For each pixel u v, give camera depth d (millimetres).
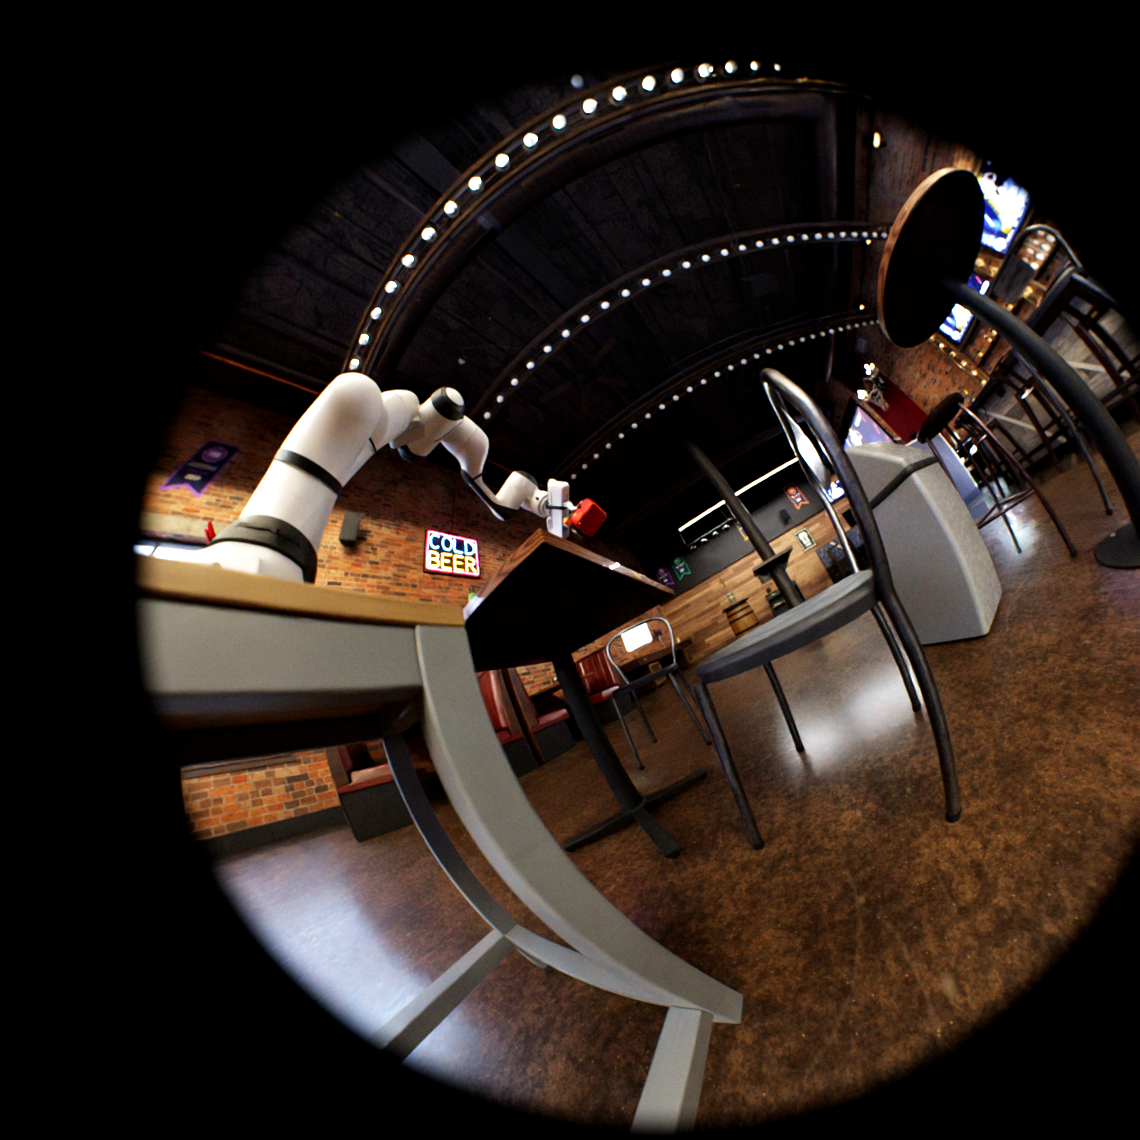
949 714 267
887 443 609
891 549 652
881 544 203
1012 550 339
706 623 9023
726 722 1253
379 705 135
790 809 387
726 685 2221
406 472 2214
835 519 534
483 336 1467
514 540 4435
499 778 91
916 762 250
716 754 911
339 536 950
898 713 439
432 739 76
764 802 465
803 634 278
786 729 813
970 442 1727
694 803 603
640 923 167
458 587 2847
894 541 623
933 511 412
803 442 380
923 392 2196
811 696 965
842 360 3716
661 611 9629
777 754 674
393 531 1920
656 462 6460
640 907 213
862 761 387
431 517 2662
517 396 2873
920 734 305
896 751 327
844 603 246
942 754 133
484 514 3877
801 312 2421
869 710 563
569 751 2056
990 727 132
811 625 270
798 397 188
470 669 115
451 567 2792
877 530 201
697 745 1110
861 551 5556
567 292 1337
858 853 163
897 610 206
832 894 115
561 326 2021
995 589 315
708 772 781
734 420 5858
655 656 5443
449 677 98
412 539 2240
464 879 98
